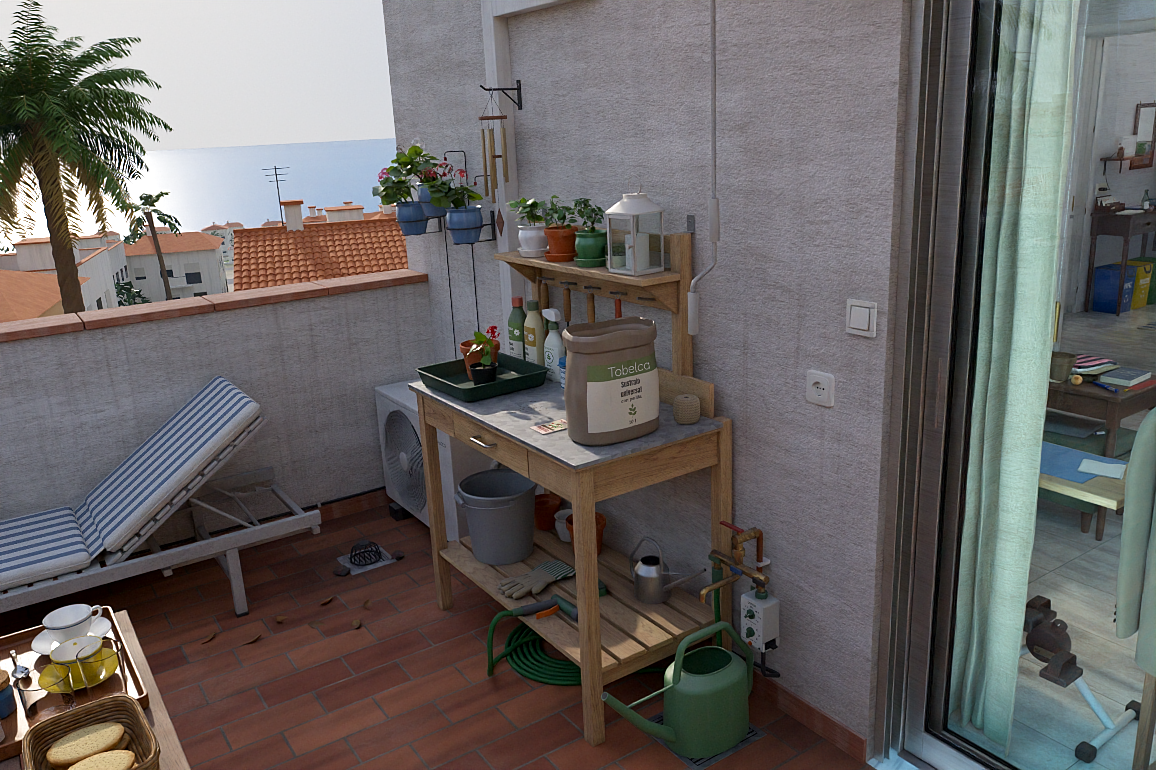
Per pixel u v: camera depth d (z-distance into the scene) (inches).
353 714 107.81
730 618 108.48
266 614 131.46
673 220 104.66
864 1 78.25
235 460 151.56
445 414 116.28
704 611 108.55
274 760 100.49
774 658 104.79
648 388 95.92
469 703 108.81
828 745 98.60
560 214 112.21
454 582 138.11
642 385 95.31
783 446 96.90
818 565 95.99
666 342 110.10
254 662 119.53
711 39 88.36
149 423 142.80
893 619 91.66
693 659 102.83
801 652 100.79
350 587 138.13
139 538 122.57
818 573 96.22
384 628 126.22
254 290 154.19
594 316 116.26
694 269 103.28
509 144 129.52
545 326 119.89
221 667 118.76
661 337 110.72
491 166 125.19
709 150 97.55
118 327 137.53
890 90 77.82
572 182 120.11
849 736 96.40
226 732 105.65
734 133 94.01
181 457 127.44
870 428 86.68
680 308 102.81
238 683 115.08
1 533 127.06
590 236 107.81
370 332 160.31
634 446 94.41
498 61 125.97
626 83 106.92
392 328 162.49
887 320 82.71
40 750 56.88
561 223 121.82
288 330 152.10
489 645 108.21
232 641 124.80
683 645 96.03
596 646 97.21
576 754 99.11
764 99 89.74
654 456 96.96
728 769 95.71
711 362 103.94
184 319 142.57
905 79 77.43
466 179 144.01
